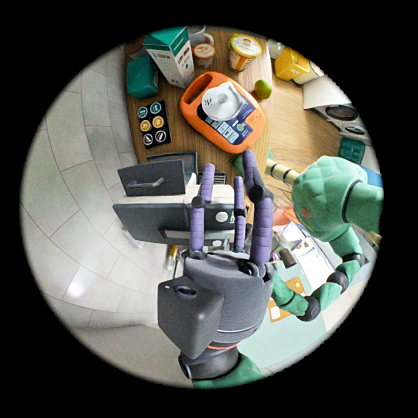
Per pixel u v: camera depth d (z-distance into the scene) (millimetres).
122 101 166
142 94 160
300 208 327
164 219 172
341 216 126
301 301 129
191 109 192
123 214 170
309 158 914
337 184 133
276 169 590
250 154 71
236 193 114
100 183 182
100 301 110
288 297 156
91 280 114
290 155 964
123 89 141
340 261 659
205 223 174
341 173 126
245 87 166
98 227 175
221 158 338
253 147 300
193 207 90
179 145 311
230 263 58
